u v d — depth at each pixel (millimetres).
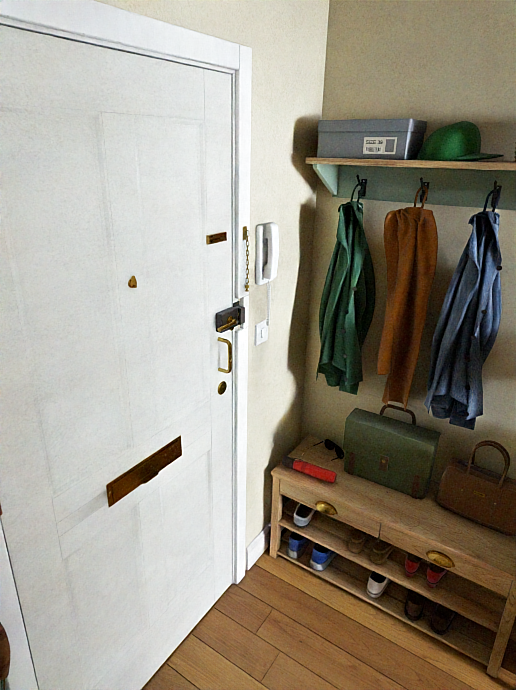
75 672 1431
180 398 1567
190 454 1665
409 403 2042
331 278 1931
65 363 1162
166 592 1740
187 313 1498
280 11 1516
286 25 1558
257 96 1516
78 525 1303
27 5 878
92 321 1200
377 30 1676
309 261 2073
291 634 1956
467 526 1839
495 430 1874
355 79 1764
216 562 2002
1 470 1071
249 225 1610
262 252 1704
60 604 1315
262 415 2038
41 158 997
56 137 1014
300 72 1685
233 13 1345
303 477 2091
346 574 2178
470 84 1572
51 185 1028
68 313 1136
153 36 1118
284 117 1667
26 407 1086
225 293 1619
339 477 2095
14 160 953
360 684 1783
